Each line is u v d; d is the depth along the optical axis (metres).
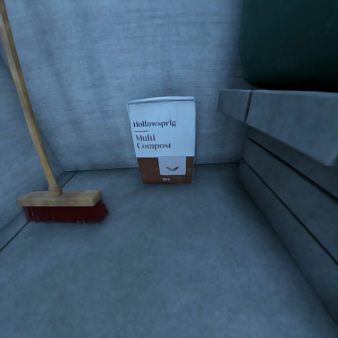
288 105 0.156
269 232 0.356
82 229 0.396
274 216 0.355
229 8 0.344
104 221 0.423
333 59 0.122
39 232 0.383
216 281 0.268
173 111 0.405
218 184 0.562
